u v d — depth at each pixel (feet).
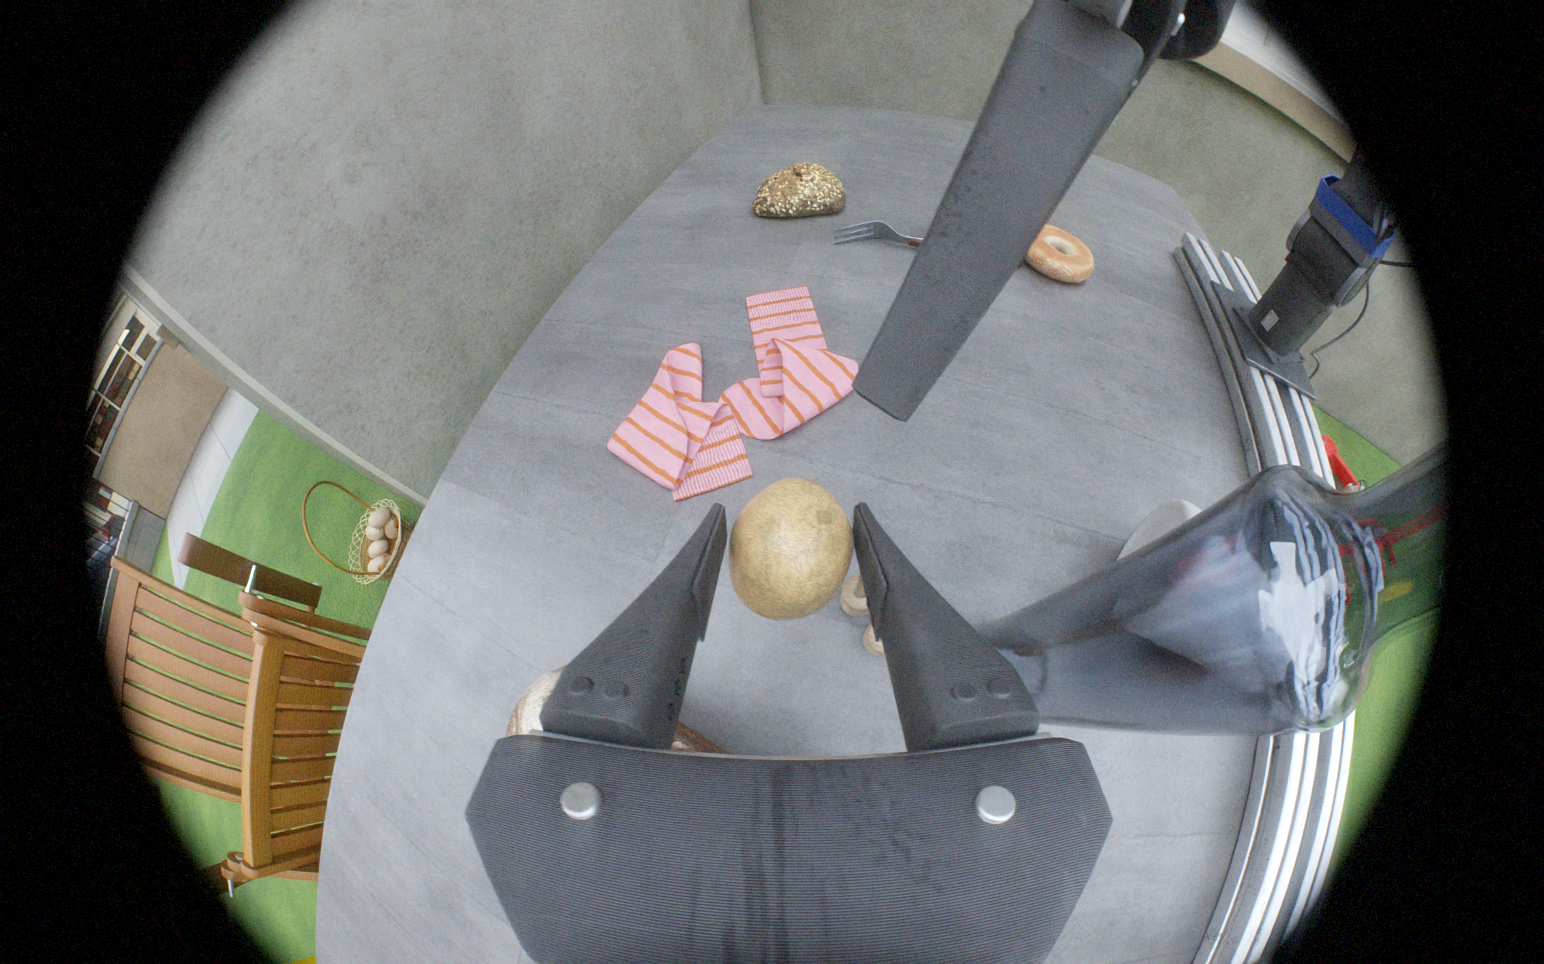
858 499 0.934
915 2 2.192
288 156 0.580
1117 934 0.421
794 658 0.809
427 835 0.669
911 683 0.246
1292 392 0.748
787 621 0.842
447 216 1.317
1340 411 2.965
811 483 0.466
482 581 0.954
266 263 0.681
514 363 1.282
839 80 3.176
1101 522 0.833
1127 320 1.081
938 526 0.886
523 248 1.788
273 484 5.135
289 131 0.533
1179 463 0.858
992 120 0.177
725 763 0.175
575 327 1.309
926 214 1.384
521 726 0.507
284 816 1.016
